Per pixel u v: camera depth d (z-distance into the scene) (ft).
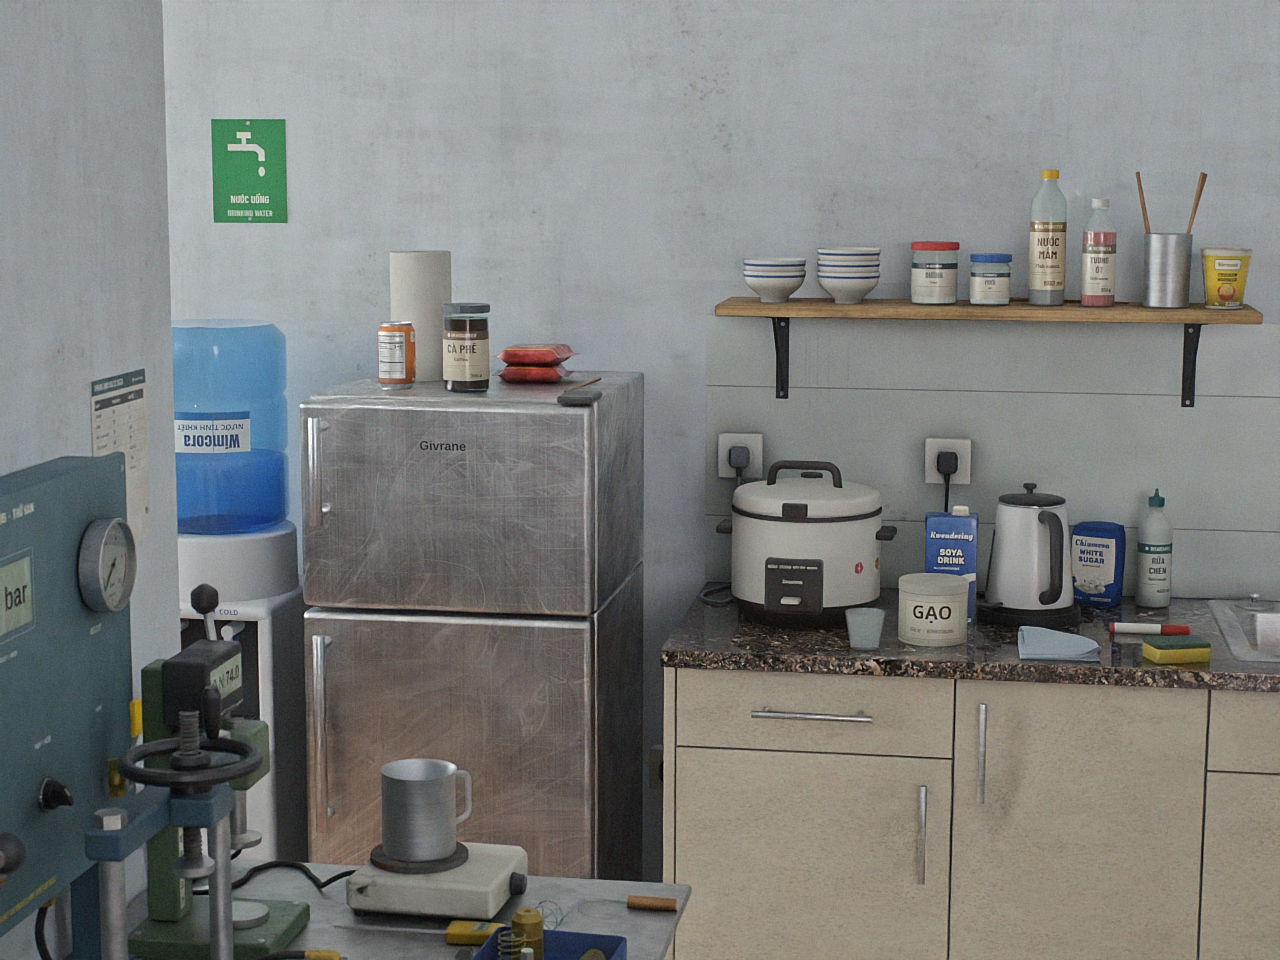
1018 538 12.627
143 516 8.137
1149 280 12.805
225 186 14.100
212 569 13.237
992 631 12.541
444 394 12.338
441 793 7.966
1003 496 12.787
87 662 7.068
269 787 13.310
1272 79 12.986
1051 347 13.407
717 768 12.242
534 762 12.208
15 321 7.048
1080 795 11.936
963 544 12.610
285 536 13.512
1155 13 13.037
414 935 7.757
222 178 14.096
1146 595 13.185
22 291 7.092
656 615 14.072
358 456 12.109
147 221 8.115
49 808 6.752
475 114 13.780
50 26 7.245
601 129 13.667
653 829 14.288
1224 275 12.661
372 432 12.076
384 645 12.247
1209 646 11.793
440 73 13.777
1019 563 12.628
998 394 13.500
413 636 12.212
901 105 13.352
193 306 14.263
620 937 7.474
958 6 13.212
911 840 12.125
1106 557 13.166
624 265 13.770
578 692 12.107
